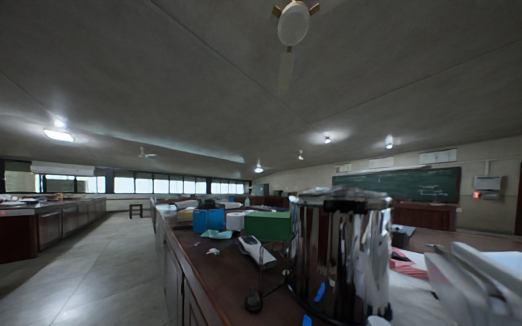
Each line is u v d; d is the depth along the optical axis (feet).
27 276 4.218
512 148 9.320
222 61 4.270
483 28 3.351
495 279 0.621
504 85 5.079
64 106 6.699
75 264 4.933
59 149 11.518
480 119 7.379
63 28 3.463
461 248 0.832
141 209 13.469
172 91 5.600
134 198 18.097
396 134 9.366
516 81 4.894
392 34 3.502
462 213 10.810
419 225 8.587
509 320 0.499
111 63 4.400
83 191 15.744
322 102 6.160
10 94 5.899
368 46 3.794
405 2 2.914
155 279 4.153
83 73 4.790
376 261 0.676
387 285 0.725
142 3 2.982
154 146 12.407
